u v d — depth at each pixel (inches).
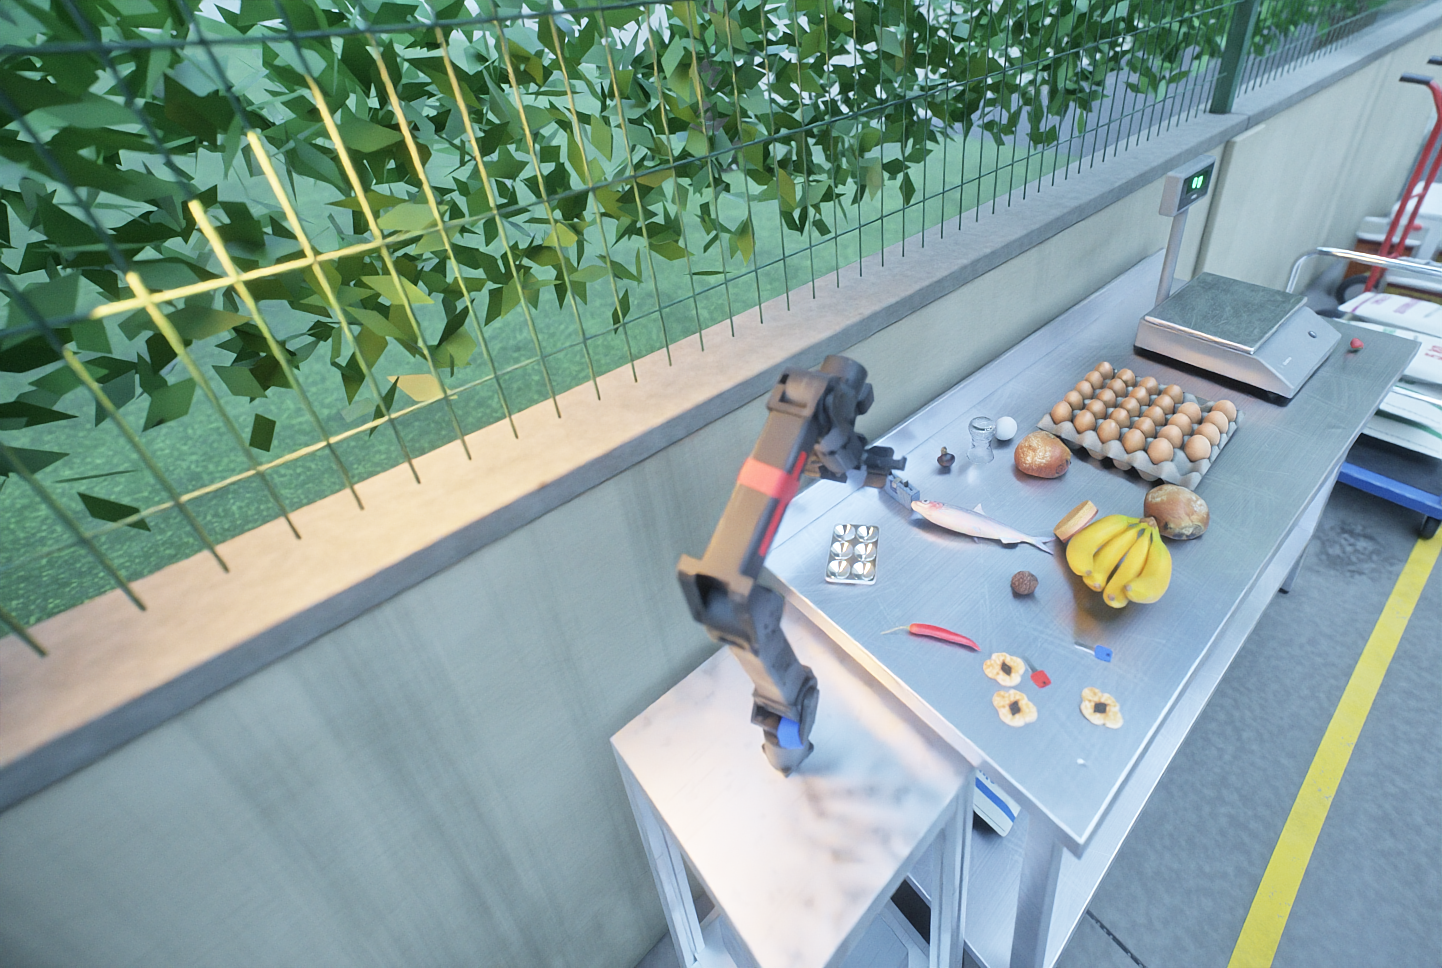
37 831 27.14
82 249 35.11
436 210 30.88
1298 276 137.80
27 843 27.11
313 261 28.52
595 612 41.35
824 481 49.61
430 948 41.61
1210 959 56.36
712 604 29.88
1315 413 58.24
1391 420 93.63
